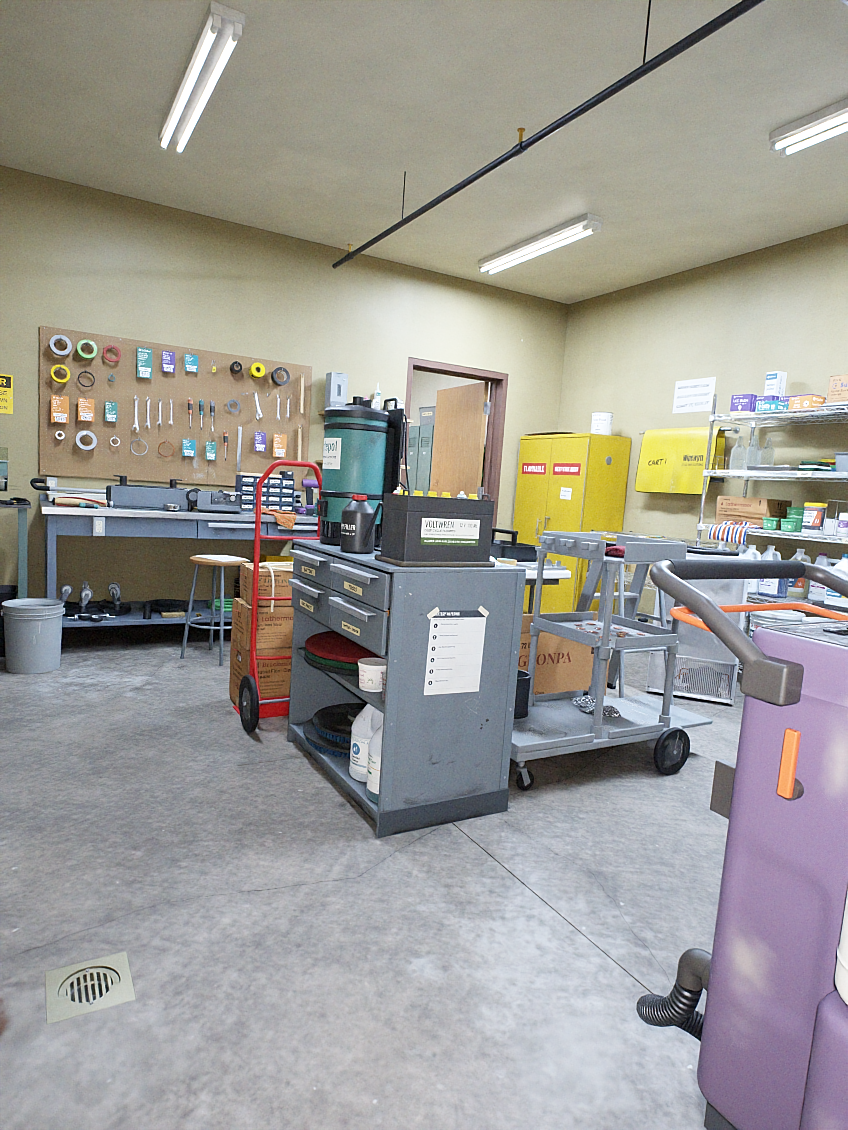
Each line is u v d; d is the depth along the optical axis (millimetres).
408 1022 1479
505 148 3596
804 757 839
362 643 2301
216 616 4435
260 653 3243
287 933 1741
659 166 3677
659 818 2515
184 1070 1323
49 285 4421
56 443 4538
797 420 4475
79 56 3037
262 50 2906
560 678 3451
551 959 1710
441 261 5453
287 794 2507
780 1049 865
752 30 2585
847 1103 709
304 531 4698
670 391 5405
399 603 2161
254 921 1780
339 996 1540
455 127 3420
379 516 2793
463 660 2311
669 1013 1042
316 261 5229
